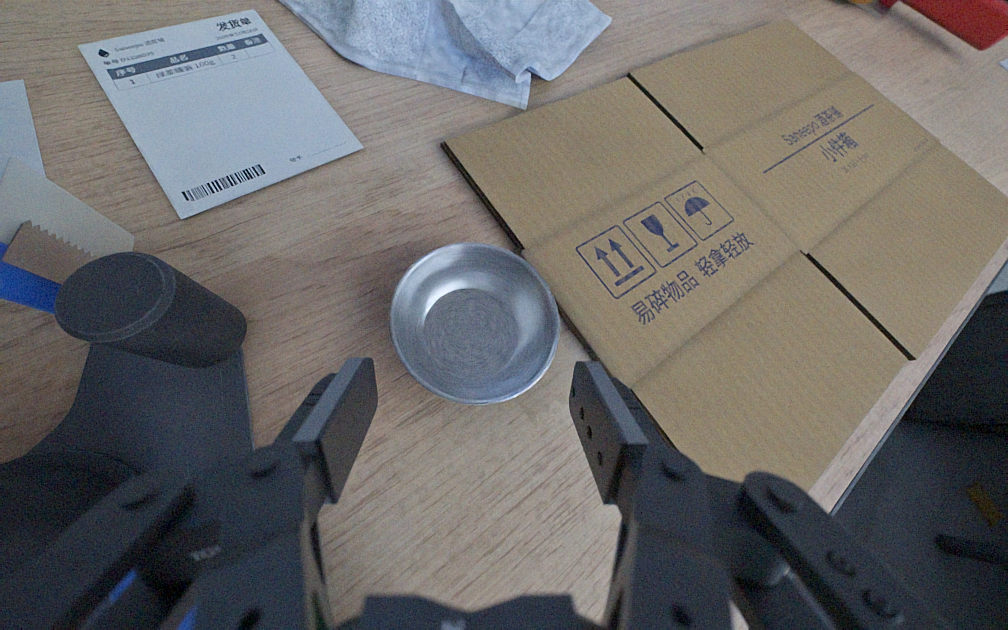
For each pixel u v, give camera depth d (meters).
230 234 0.169
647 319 0.182
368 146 0.204
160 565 0.058
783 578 0.066
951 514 1.107
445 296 0.175
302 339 0.156
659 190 0.220
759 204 0.232
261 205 0.178
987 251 0.255
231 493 0.059
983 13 0.369
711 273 0.201
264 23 0.225
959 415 1.075
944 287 0.232
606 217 0.204
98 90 0.187
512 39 0.261
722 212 0.222
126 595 0.060
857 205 0.250
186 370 0.142
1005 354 1.006
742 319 0.193
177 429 0.134
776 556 0.060
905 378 0.207
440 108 0.226
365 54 0.222
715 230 0.215
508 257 0.164
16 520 0.091
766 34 0.324
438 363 0.162
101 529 0.052
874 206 0.252
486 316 0.175
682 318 0.186
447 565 0.133
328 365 0.154
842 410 0.181
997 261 0.266
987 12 0.367
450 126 0.221
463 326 0.171
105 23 0.205
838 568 0.050
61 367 0.136
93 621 0.102
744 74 0.291
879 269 0.227
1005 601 1.029
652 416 0.163
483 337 0.170
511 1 0.268
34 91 0.180
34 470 0.112
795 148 0.263
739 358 0.182
